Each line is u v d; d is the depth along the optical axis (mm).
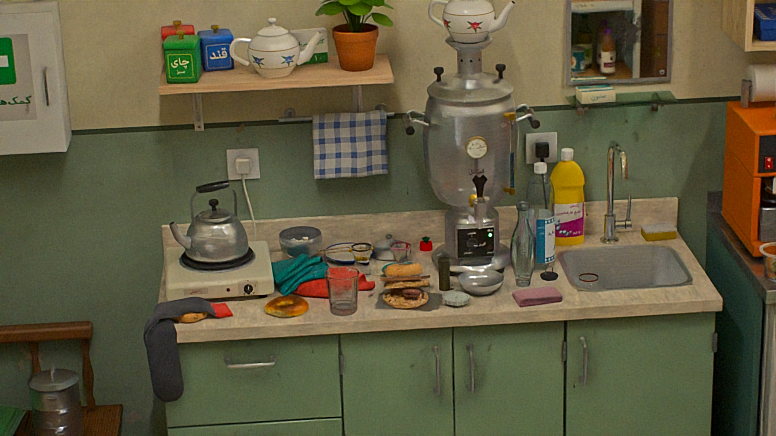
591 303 4076
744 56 4387
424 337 4086
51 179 4368
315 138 4308
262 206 4436
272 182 4415
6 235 4413
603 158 4459
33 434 4449
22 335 4457
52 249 4436
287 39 4100
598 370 4152
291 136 4374
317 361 4088
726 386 4421
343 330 4035
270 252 4463
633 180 4487
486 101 4076
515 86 4371
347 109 4359
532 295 4086
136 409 4618
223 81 4105
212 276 4153
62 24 4226
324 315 4059
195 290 4121
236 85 4088
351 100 4352
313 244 4333
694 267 4271
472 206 4165
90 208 4403
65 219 4409
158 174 4384
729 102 4320
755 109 4253
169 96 4312
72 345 4537
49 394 4316
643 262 4426
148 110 4321
